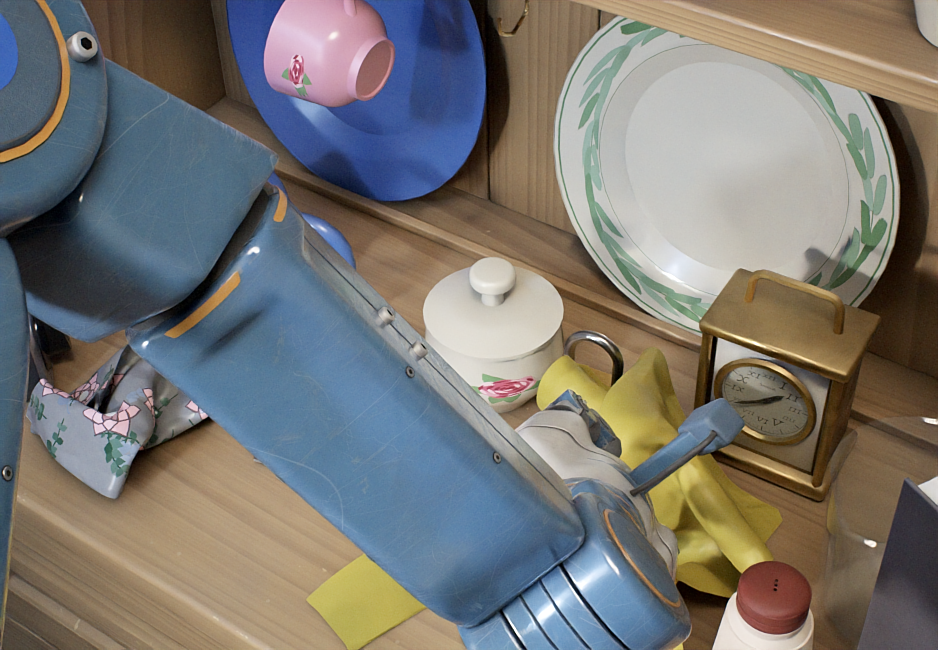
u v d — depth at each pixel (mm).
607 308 1059
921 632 675
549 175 1111
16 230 416
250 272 435
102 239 404
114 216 404
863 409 971
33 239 413
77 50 390
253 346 447
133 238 407
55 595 1047
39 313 443
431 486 480
